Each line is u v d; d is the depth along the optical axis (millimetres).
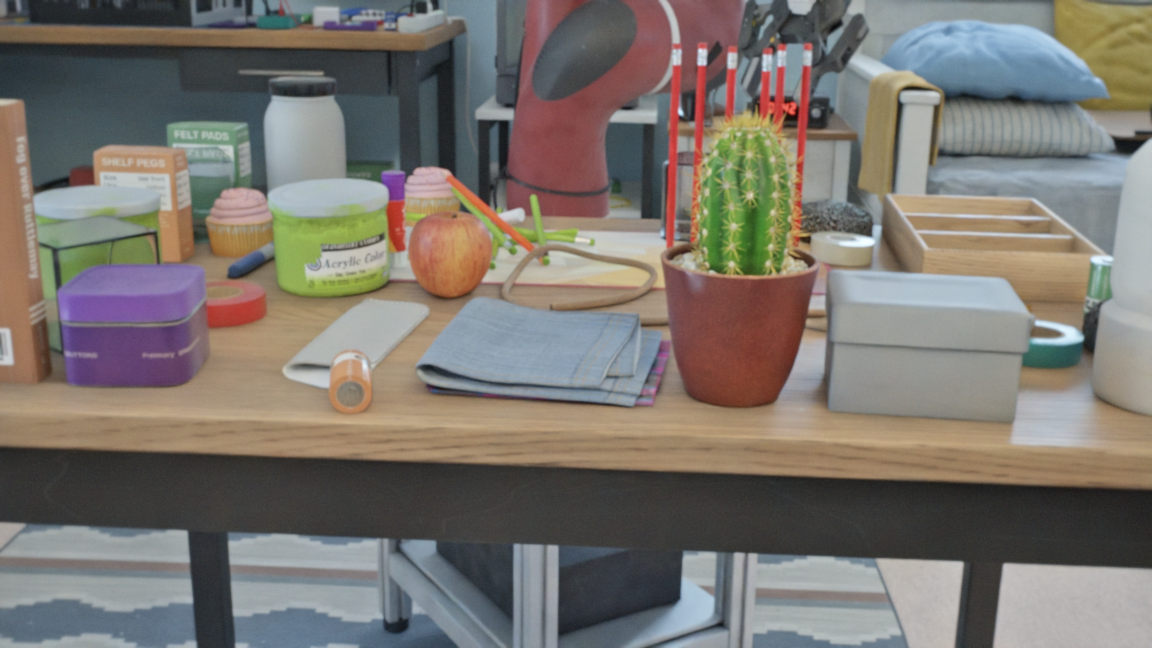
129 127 3804
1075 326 985
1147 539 796
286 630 1972
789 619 2027
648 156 3236
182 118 3787
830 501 801
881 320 770
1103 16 3411
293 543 2257
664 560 1742
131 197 1019
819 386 841
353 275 1029
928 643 1974
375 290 1055
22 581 2109
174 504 829
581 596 1681
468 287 1028
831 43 3617
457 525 821
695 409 795
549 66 1542
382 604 1970
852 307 772
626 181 3707
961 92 2971
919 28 3192
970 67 2914
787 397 819
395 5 3658
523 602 1542
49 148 3837
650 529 814
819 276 1117
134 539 2262
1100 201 2693
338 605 2049
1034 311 1024
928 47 2964
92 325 803
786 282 762
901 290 812
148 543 2247
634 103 3253
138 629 1968
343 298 1030
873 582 2151
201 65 3067
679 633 1699
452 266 1007
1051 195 2695
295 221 1012
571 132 1576
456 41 3677
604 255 1148
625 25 1524
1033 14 3516
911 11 3533
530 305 1018
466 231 1009
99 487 829
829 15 1309
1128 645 1978
